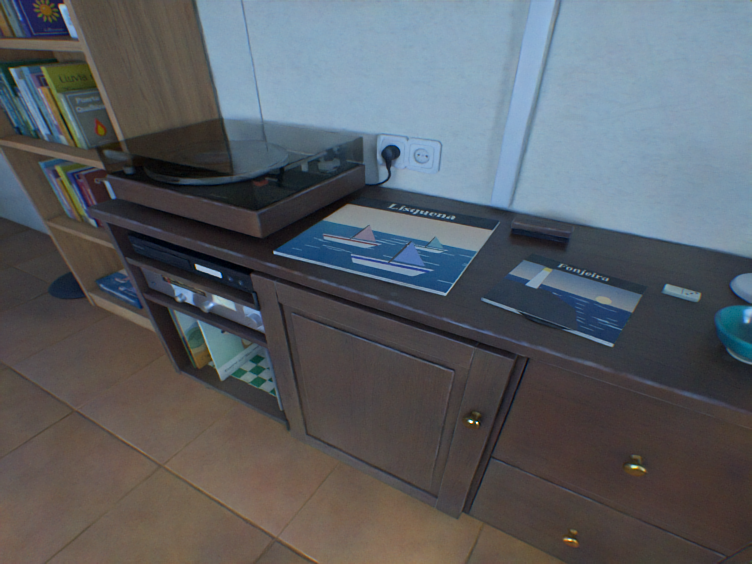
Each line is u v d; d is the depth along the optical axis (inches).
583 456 25.83
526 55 28.76
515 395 25.60
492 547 39.41
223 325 39.62
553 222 34.75
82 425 51.07
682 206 30.54
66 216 61.41
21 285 77.09
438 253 29.82
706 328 23.19
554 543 33.63
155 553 38.97
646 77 27.16
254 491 44.08
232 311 38.64
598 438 24.29
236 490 44.17
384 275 27.38
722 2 23.43
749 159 27.06
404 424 32.58
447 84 33.48
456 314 24.30
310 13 35.40
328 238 31.76
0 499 43.24
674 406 20.49
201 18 40.89
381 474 39.90
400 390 30.06
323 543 39.76
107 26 34.73
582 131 30.82
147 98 39.61
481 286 26.73
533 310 24.21
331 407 36.82
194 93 43.35
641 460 23.44
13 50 50.53
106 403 53.95
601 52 27.52
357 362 30.59
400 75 34.87
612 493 26.57
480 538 40.09
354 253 29.82
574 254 30.22
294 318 31.17
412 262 28.77
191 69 42.12
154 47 38.42
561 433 25.56
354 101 38.32
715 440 20.49
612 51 27.21
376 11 32.77
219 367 49.87
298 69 39.12
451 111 34.62
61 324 67.50
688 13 24.42
